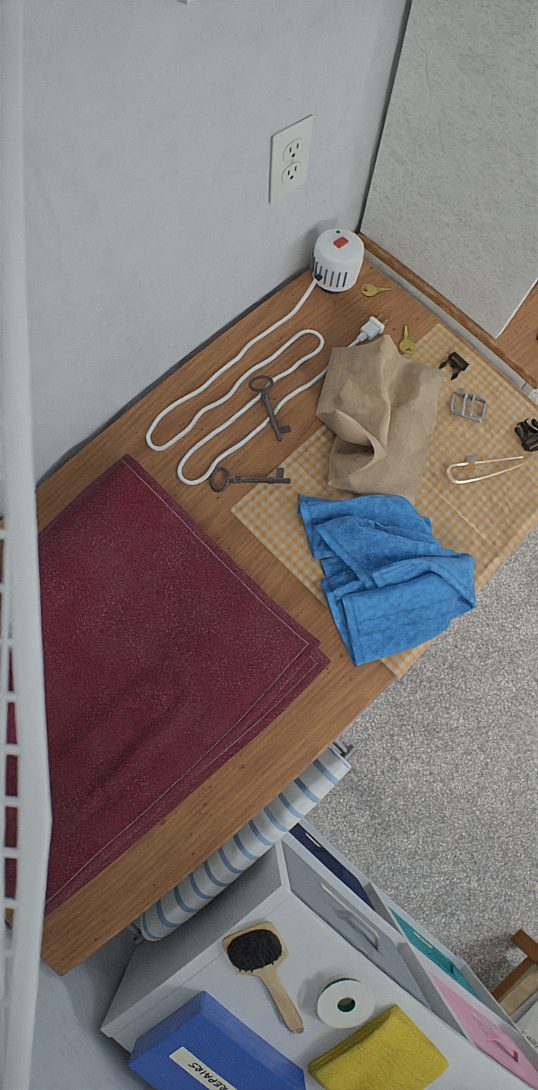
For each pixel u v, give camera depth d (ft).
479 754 4.730
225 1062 1.714
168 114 1.522
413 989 2.317
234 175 1.986
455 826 4.559
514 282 2.447
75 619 2.360
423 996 2.327
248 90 1.653
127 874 2.160
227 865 2.337
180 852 2.191
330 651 2.421
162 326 2.476
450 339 2.831
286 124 1.932
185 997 1.955
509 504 2.596
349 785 4.670
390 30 1.814
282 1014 1.912
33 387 2.120
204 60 1.426
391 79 2.103
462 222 2.415
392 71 2.057
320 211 2.649
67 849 2.095
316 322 2.848
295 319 2.852
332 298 2.890
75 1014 1.949
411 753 4.741
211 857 2.438
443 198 2.388
